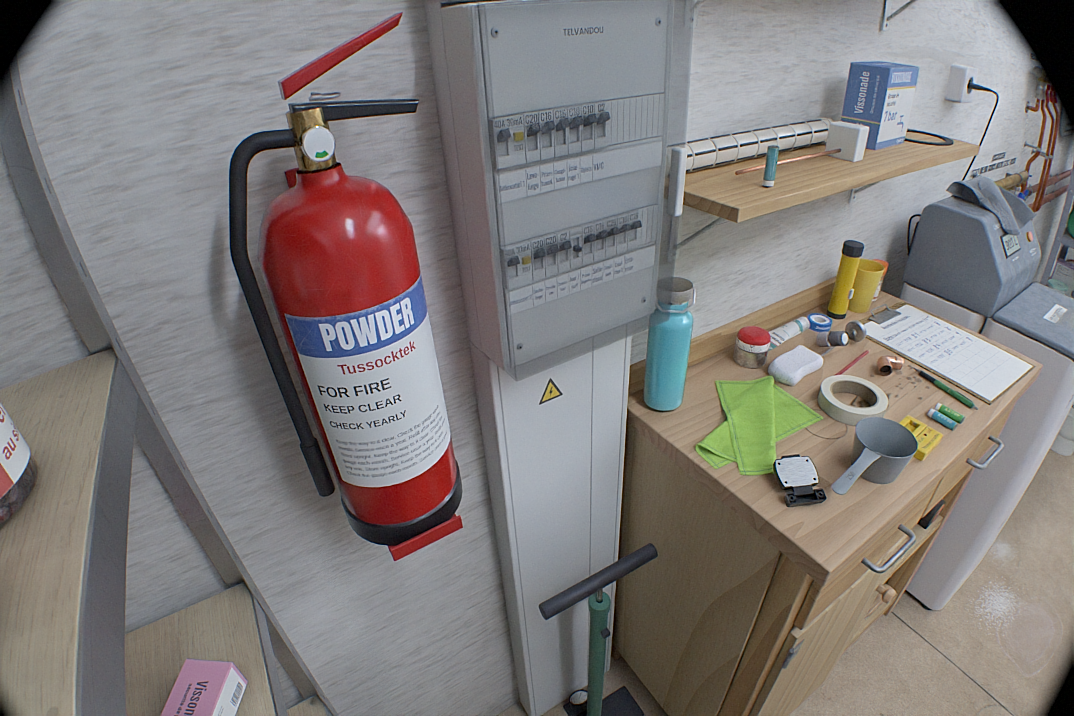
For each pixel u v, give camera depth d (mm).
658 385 870
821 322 1104
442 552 916
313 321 454
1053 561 1481
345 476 571
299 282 434
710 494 804
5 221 403
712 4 680
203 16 419
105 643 257
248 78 463
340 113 428
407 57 528
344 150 540
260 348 591
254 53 456
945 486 898
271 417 637
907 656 1333
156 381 545
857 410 832
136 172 449
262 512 691
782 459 749
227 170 491
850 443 811
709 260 923
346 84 511
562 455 860
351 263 433
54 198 395
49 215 405
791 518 704
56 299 457
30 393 425
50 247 416
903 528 801
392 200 468
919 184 1212
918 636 1374
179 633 628
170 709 507
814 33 801
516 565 937
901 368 960
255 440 639
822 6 782
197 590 691
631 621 1216
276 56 466
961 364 949
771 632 790
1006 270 1031
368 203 440
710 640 939
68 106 394
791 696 1047
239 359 584
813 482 726
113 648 263
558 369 763
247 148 407
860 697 1266
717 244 915
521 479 835
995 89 1238
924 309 1192
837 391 910
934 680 1267
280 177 520
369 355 480
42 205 398
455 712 1208
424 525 616
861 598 932
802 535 680
